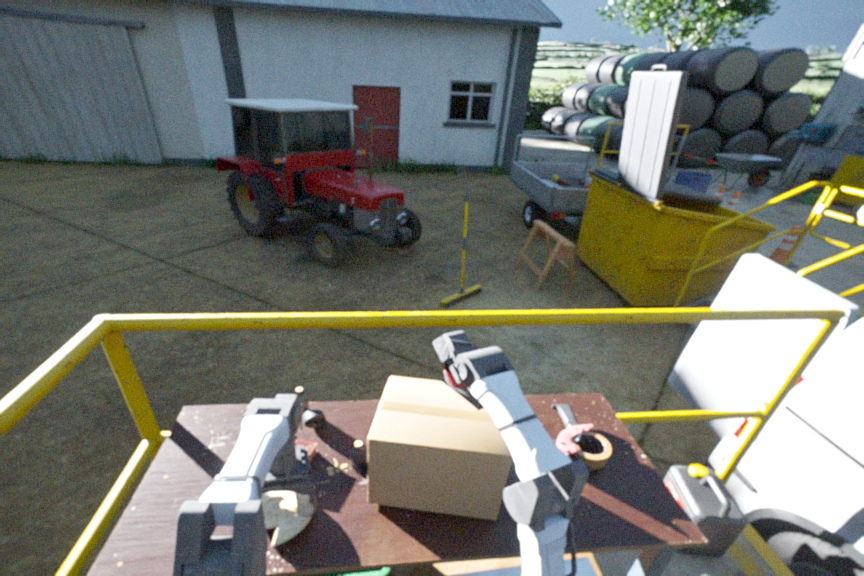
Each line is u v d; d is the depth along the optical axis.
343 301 4.595
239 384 3.331
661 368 3.767
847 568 1.729
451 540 0.959
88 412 3.004
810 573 1.924
